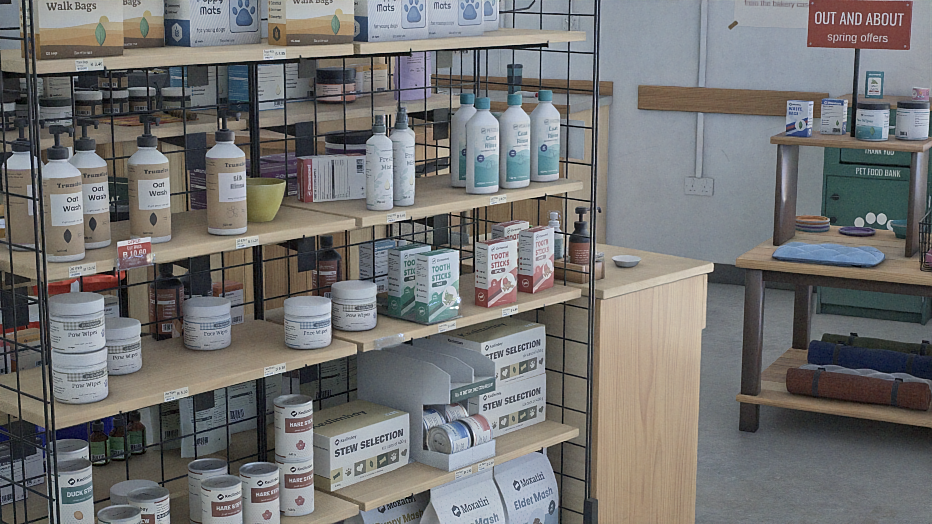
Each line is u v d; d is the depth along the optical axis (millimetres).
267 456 3201
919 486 4628
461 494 3235
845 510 4425
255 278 3045
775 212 5238
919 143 5006
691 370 3670
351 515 2909
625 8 7451
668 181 7512
